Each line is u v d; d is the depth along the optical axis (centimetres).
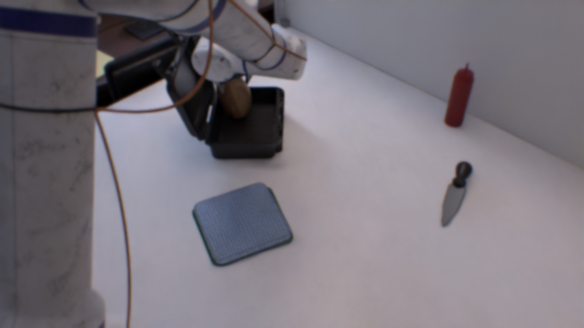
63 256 64.9
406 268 113.4
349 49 176.7
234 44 81.7
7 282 64.8
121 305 108.7
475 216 123.6
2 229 63.5
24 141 59.6
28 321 65.2
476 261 114.2
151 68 171.0
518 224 121.5
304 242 119.5
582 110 126.3
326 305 107.3
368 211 125.8
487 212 124.5
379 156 140.0
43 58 57.7
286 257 116.5
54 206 62.5
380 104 157.0
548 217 122.8
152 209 128.3
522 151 139.8
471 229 120.8
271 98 155.8
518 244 117.3
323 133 147.8
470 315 104.7
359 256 116.1
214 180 135.2
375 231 121.2
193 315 106.5
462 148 141.4
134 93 172.3
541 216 123.0
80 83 61.2
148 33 207.0
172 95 125.0
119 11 57.4
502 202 126.6
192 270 114.7
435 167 136.3
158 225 124.5
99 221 126.0
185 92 137.4
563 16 118.1
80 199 65.1
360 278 111.9
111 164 66.9
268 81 167.7
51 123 59.8
